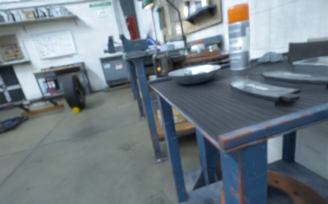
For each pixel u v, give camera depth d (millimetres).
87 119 2882
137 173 1356
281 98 238
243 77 450
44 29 4822
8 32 4621
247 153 182
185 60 768
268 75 358
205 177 1047
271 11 885
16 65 4865
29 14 4407
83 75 4836
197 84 461
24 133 2739
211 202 689
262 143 184
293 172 763
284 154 833
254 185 197
